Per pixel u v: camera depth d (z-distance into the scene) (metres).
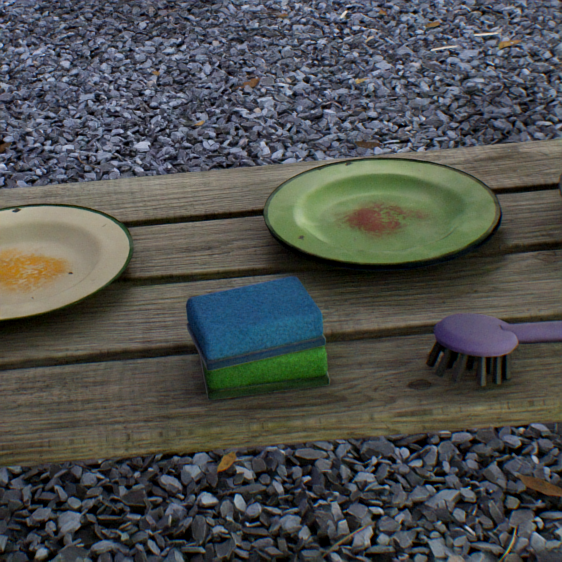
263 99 2.223
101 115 2.235
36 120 2.242
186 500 1.255
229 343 0.882
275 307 0.902
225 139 2.081
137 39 2.604
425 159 1.242
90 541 1.220
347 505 1.224
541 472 1.240
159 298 1.045
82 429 0.888
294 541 1.204
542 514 1.188
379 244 1.068
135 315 1.024
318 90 2.250
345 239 1.082
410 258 1.012
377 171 1.173
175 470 1.312
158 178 1.264
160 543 1.207
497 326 0.890
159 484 1.299
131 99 2.303
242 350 0.886
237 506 1.240
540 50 2.306
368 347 0.947
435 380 0.900
